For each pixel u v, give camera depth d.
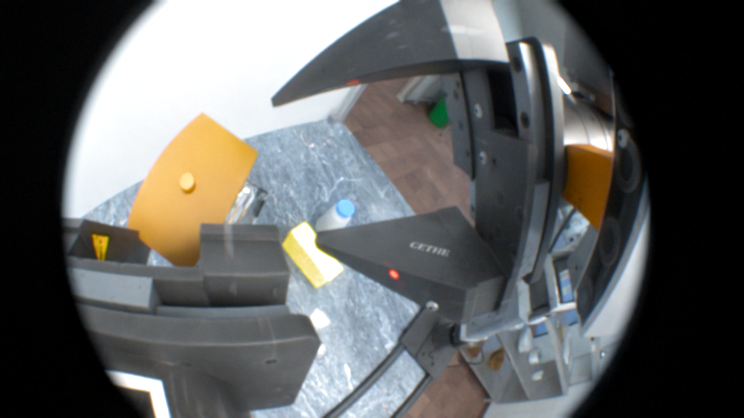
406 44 0.050
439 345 0.508
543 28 1.511
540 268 0.074
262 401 0.057
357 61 0.063
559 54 1.758
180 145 0.107
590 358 0.772
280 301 0.062
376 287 0.568
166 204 0.099
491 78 0.076
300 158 0.641
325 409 0.355
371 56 0.059
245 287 0.054
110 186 0.277
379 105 2.722
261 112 0.532
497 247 0.087
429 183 2.395
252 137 0.592
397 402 0.427
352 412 0.373
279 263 0.059
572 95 0.078
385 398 0.423
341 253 0.123
